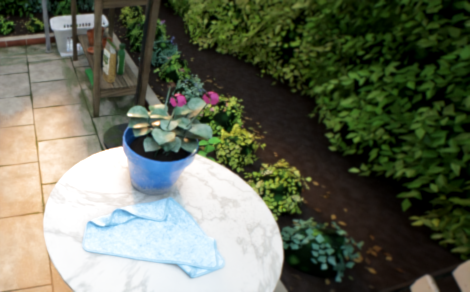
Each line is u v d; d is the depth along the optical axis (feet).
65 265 2.315
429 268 4.496
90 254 2.373
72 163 6.614
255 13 8.501
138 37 9.802
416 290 2.185
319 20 6.423
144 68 7.026
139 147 2.693
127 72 7.779
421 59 5.100
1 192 6.086
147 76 7.184
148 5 4.979
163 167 2.377
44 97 8.578
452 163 4.532
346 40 6.293
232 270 2.240
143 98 7.607
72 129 7.478
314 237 4.306
